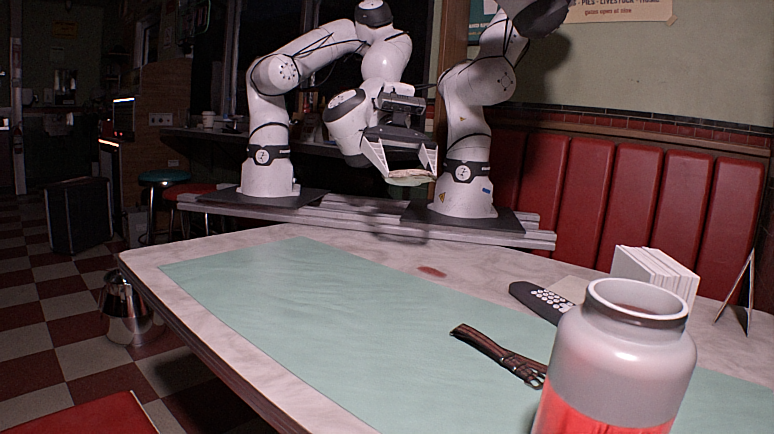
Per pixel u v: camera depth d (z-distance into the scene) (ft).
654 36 3.662
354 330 1.704
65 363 4.574
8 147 13.356
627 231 3.722
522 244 3.103
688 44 3.455
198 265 2.258
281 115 3.563
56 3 15.145
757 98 3.106
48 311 5.773
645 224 3.611
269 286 2.075
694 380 1.348
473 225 3.086
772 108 3.029
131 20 13.648
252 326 1.652
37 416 3.546
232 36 9.187
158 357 5.190
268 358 1.439
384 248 2.881
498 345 1.557
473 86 3.047
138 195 9.736
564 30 4.273
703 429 1.066
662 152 3.518
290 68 3.240
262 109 3.523
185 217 8.054
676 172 3.415
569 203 4.093
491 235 3.151
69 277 7.210
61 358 4.655
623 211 3.745
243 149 8.769
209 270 2.203
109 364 4.794
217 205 3.479
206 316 1.692
